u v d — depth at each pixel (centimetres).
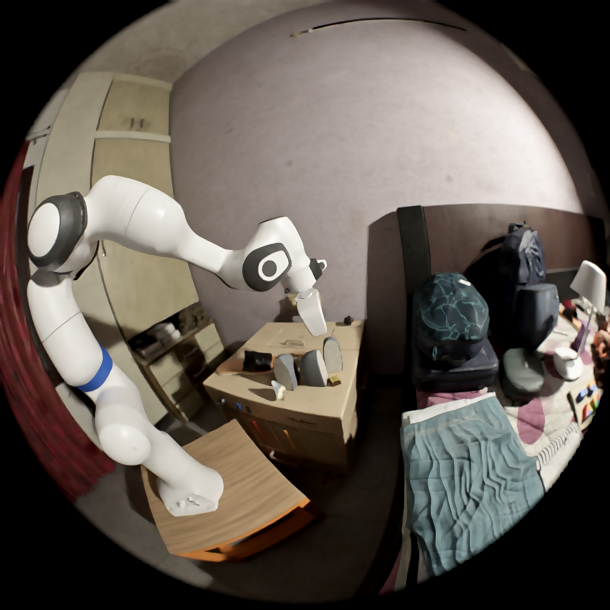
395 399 96.4
